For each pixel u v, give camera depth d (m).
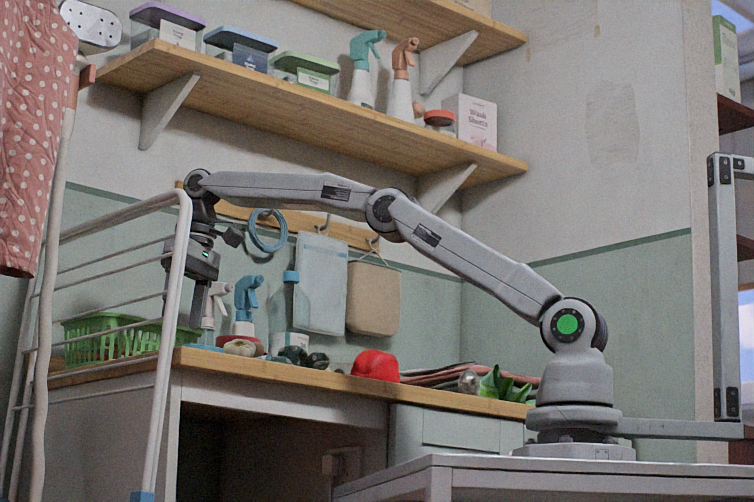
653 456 2.580
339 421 2.154
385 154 2.891
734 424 1.918
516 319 2.926
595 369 1.882
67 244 2.412
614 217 2.772
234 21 2.762
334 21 2.952
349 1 2.868
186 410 2.421
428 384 2.747
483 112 3.021
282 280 2.733
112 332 2.053
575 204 2.861
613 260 2.752
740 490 1.641
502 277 1.961
